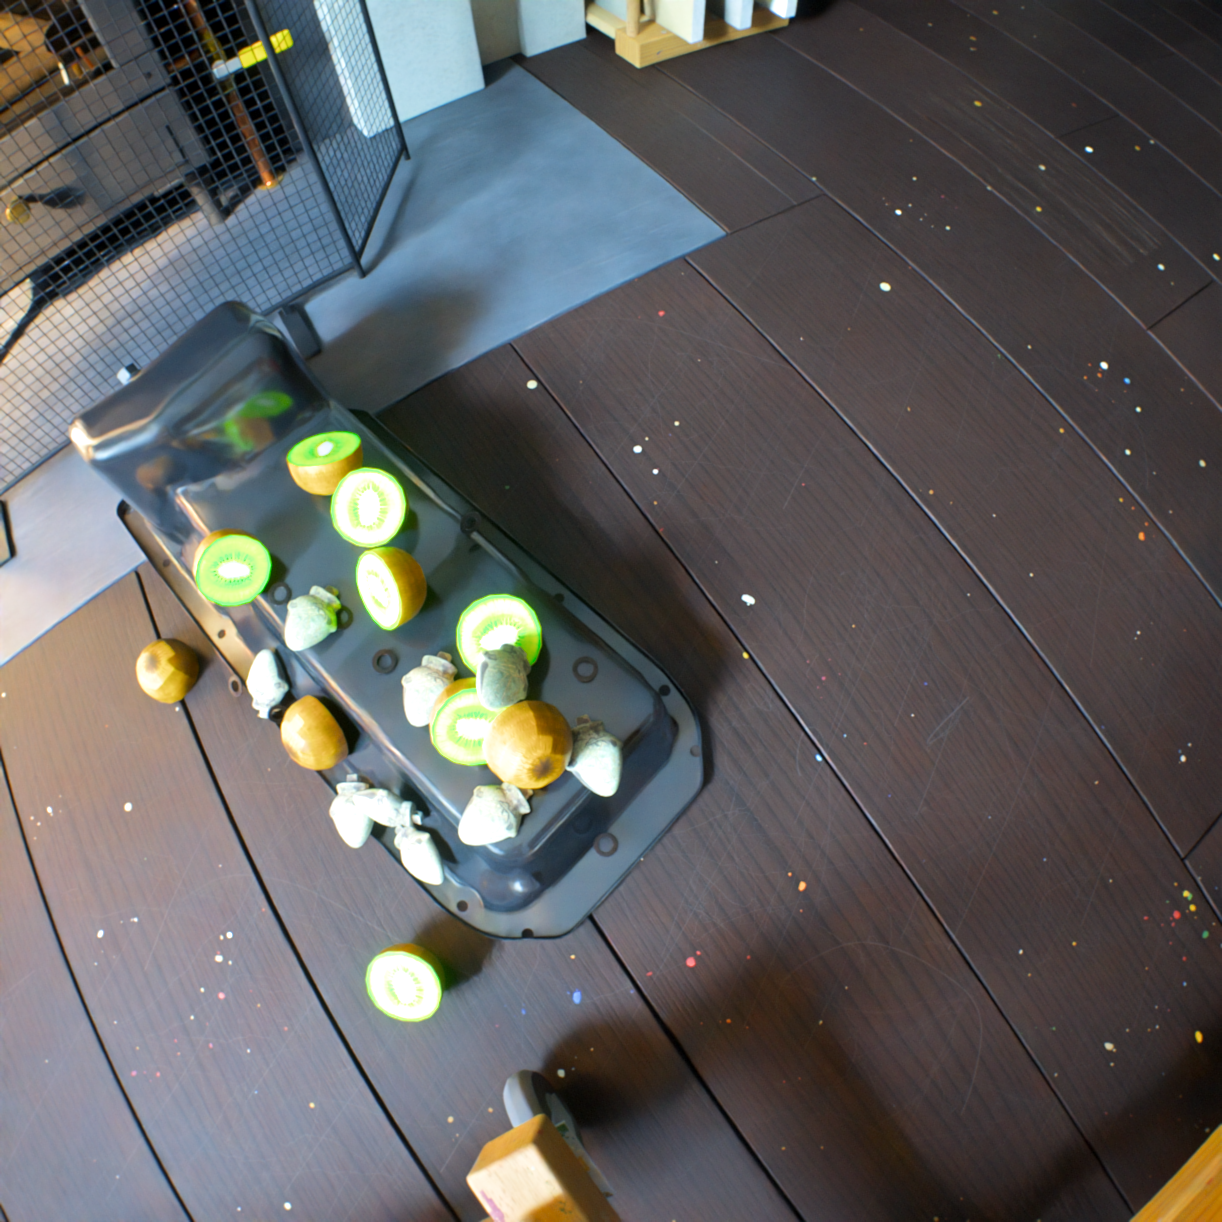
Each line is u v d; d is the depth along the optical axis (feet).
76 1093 1.486
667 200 2.438
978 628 1.840
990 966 1.542
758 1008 1.549
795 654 1.841
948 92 2.707
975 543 1.926
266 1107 1.490
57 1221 1.345
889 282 2.271
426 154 2.610
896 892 1.622
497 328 2.248
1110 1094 1.392
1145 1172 1.301
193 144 2.130
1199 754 1.677
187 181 2.303
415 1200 1.409
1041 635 1.824
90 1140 1.440
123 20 1.619
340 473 1.605
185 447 1.576
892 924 1.596
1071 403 2.082
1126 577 1.870
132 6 1.600
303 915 1.660
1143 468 1.992
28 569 2.041
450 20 2.395
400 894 1.674
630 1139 1.454
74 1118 1.460
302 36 2.248
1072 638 1.816
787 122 2.606
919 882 1.628
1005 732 1.740
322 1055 1.539
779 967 1.579
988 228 2.370
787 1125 1.446
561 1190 1.010
